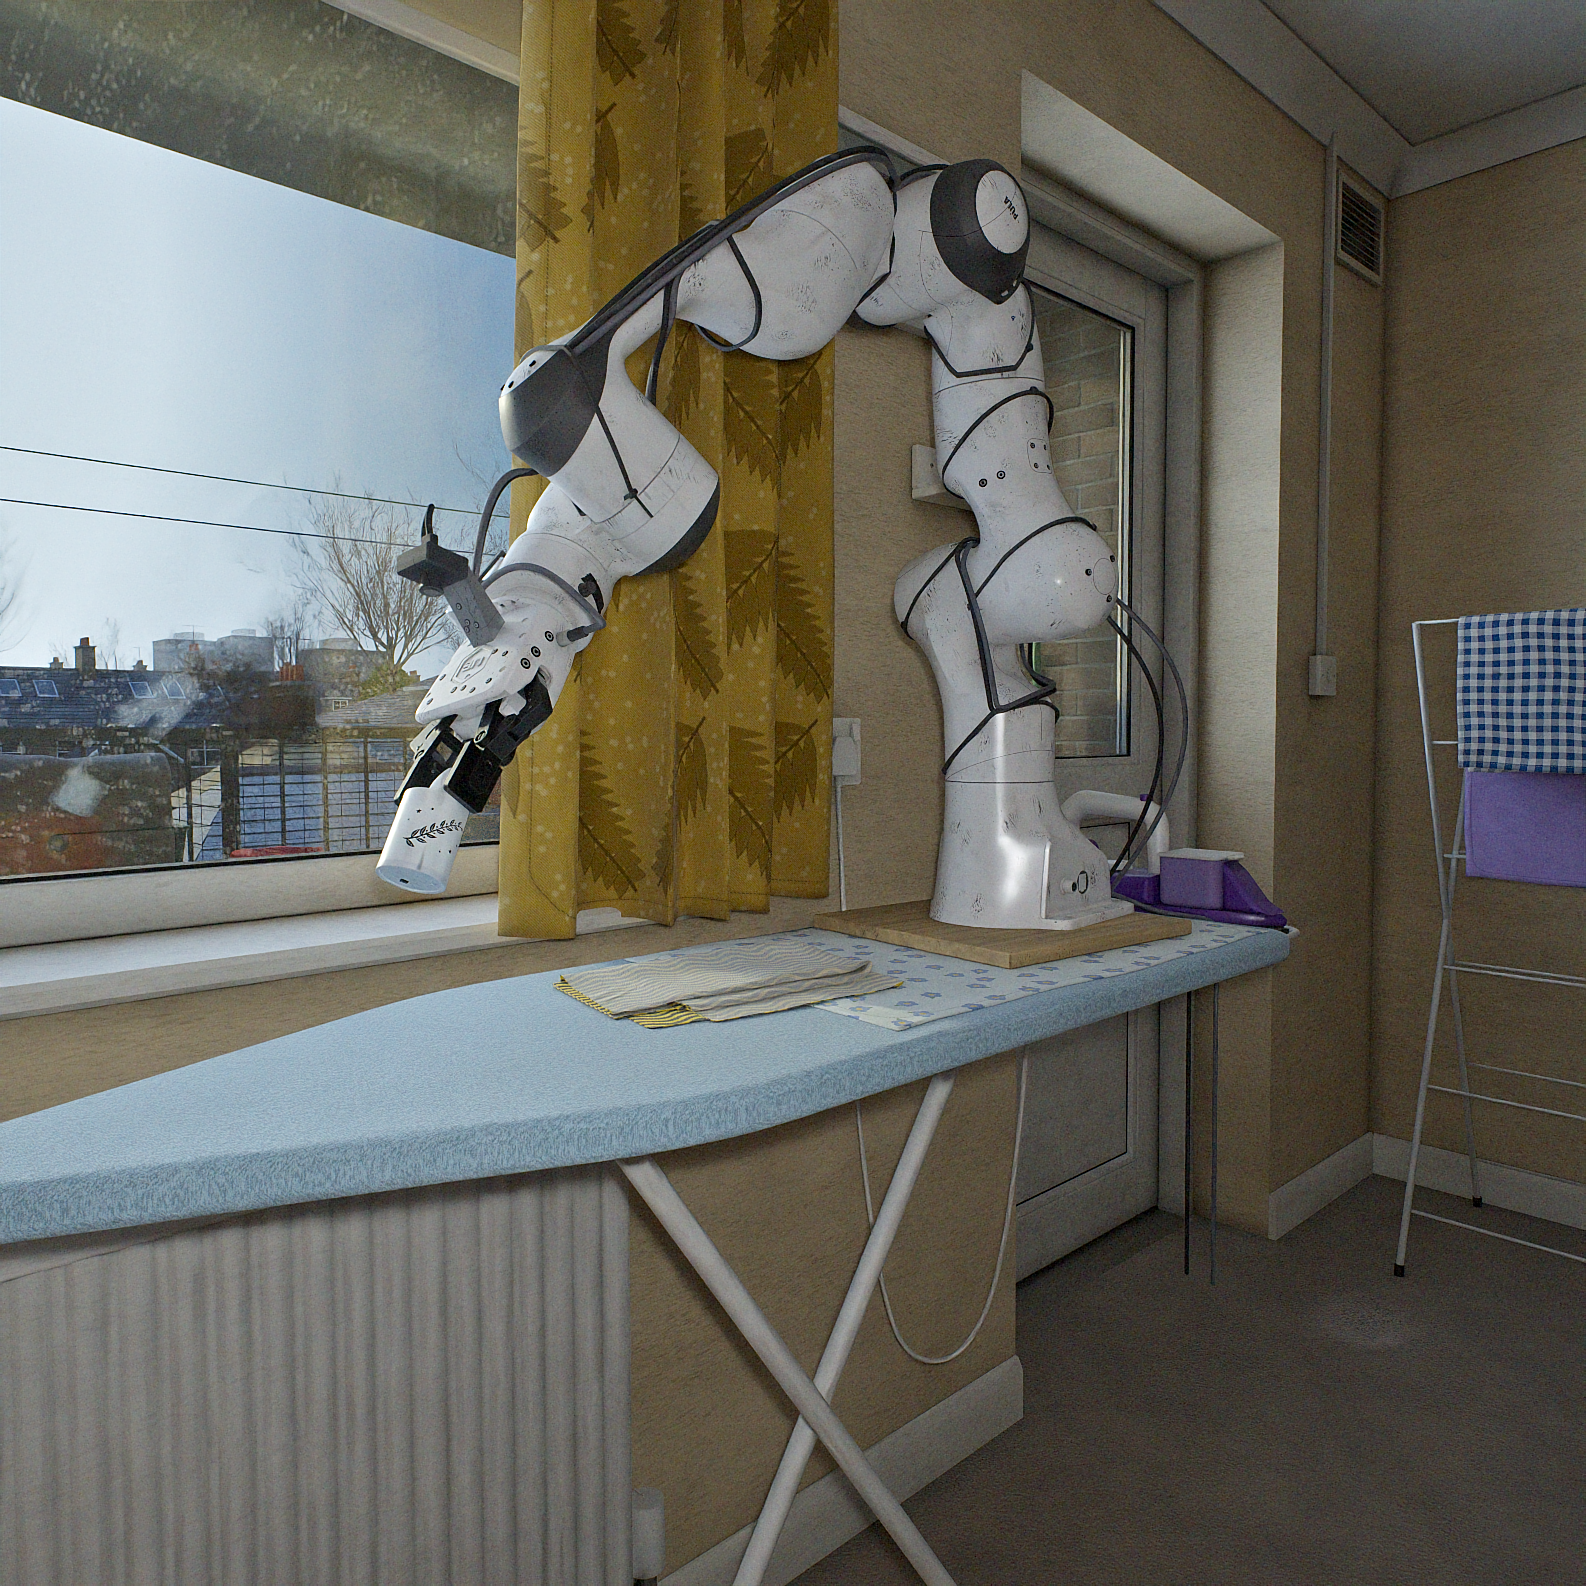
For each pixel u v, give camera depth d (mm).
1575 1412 1821
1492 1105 2607
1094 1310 2136
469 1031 795
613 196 1182
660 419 855
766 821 1254
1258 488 2390
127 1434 861
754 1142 1417
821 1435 934
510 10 1207
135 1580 867
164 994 922
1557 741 2051
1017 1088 2227
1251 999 2440
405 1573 1015
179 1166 557
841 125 1440
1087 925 1115
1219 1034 2496
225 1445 909
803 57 1291
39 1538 824
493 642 833
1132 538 2448
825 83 1284
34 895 1011
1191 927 1144
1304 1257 2347
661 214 1158
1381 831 2759
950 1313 1696
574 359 799
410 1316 1014
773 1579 1442
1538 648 2067
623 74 1175
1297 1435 1761
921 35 1563
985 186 970
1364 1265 2312
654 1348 1321
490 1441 1073
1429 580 2662
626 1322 1170
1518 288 2513
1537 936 2530
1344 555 2595
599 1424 1151
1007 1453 1718
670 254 854
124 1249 855
